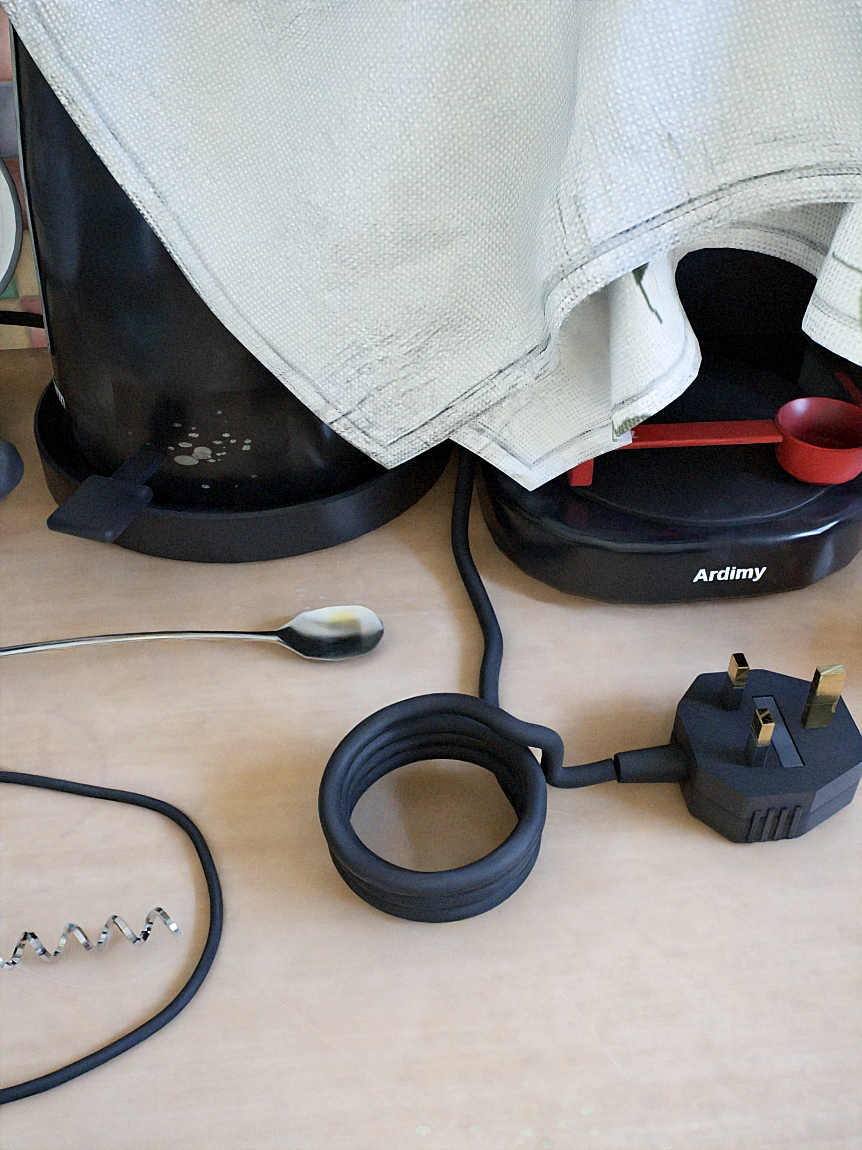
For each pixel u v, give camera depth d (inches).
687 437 15.48
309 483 16.70
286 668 15.09
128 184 13.04
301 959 11.79
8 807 13.29
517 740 12.29
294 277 12.73
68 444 18.21
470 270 12.64
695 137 10.26
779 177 10.54
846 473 15.49
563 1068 10.88
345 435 14.20
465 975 11.65
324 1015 11.30
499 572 16.62
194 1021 11.24
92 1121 10.45
